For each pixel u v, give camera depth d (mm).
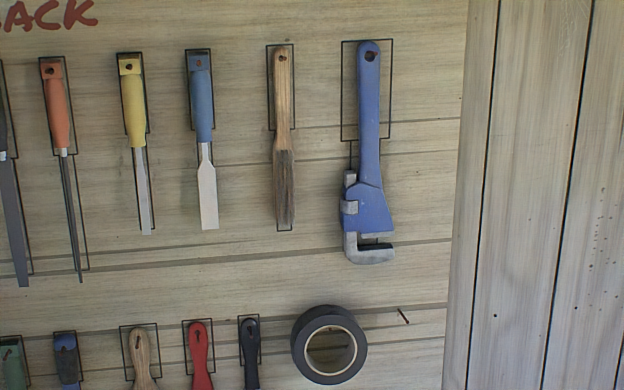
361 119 1265
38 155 1245
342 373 1401
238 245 1354
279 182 1296
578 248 1468
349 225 1323
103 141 1250
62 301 1355
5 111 1211
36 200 1275
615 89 1346
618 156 1400
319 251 1379
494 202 1408
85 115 1229
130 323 1390
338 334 1454
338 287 1413
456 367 1545
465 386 1578
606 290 1515
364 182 1304
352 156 1314
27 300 1346
